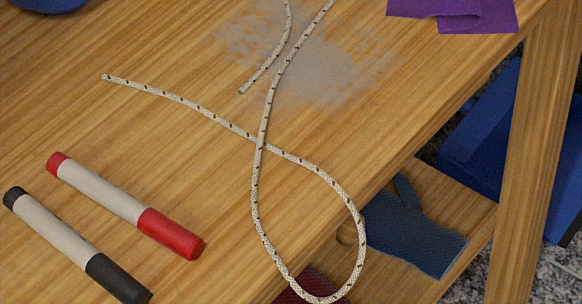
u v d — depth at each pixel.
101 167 0.803
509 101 1.629
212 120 0.829
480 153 1.658
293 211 0.770
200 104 0.840
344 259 1.353
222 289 0.730
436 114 0.830
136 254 0.751
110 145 0.817
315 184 0.785
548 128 1.191
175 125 0.827
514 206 1.312
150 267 0.744
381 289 1.323
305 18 0.897
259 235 0.750
